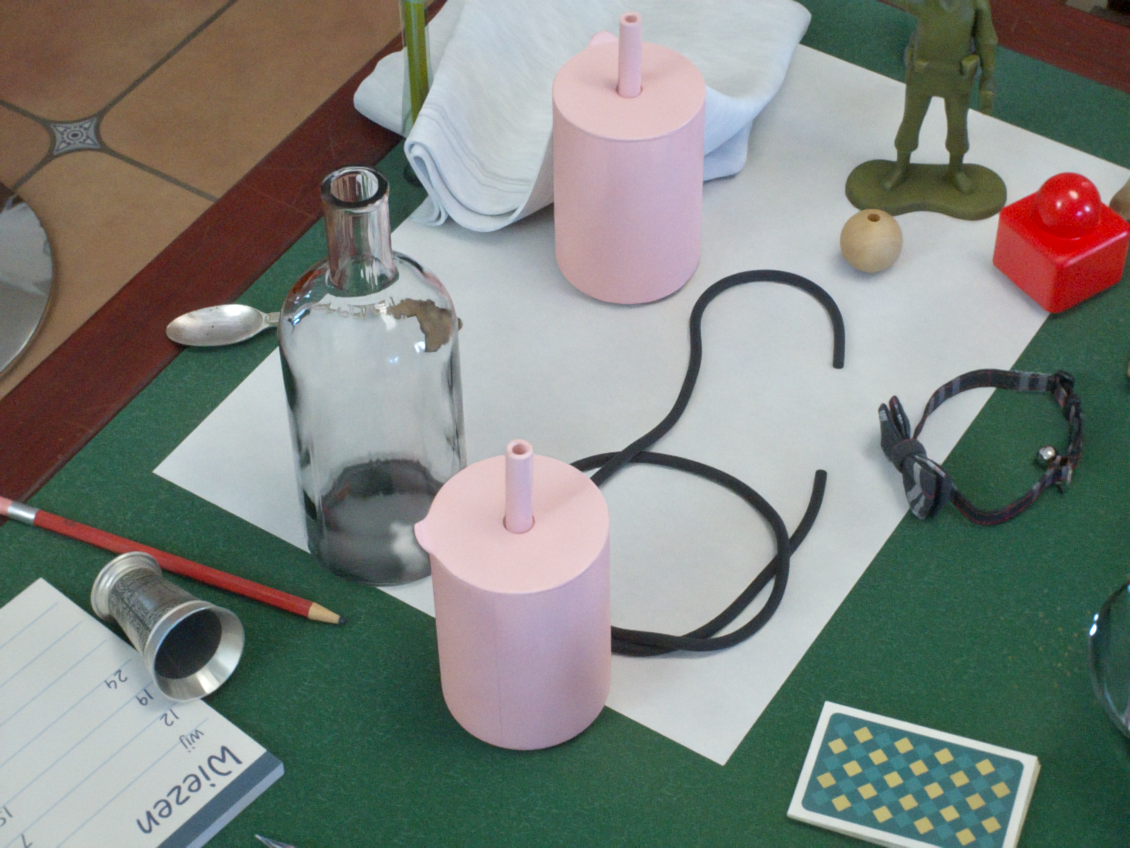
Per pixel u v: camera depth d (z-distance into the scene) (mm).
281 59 2482
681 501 1106
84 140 2403
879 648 1048
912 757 1002
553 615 949
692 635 1047
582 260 1175
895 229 1187
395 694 1036
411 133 1191
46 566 1086
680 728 1021
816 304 1189
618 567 1080
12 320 2212
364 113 1271
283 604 1062
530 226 1230
